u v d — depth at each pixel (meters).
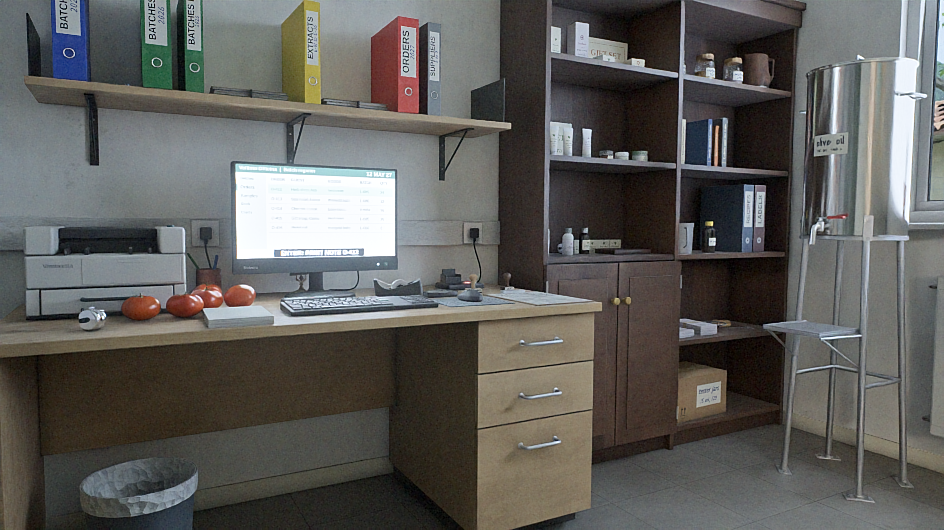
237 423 2.093
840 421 2.884
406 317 1.668
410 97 2.121
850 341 2.835
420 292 2.016
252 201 1.951
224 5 2.106
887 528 2.054
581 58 2.407
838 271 2.581
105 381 1.902
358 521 2.079
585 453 2.021
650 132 2.806
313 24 1.957
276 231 1.991
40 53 1.864
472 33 2.558
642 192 2.858
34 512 1.697
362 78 2.348
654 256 2.649
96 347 1.329
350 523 2.065
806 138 2.443
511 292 2.193
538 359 1.910
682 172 2.874
